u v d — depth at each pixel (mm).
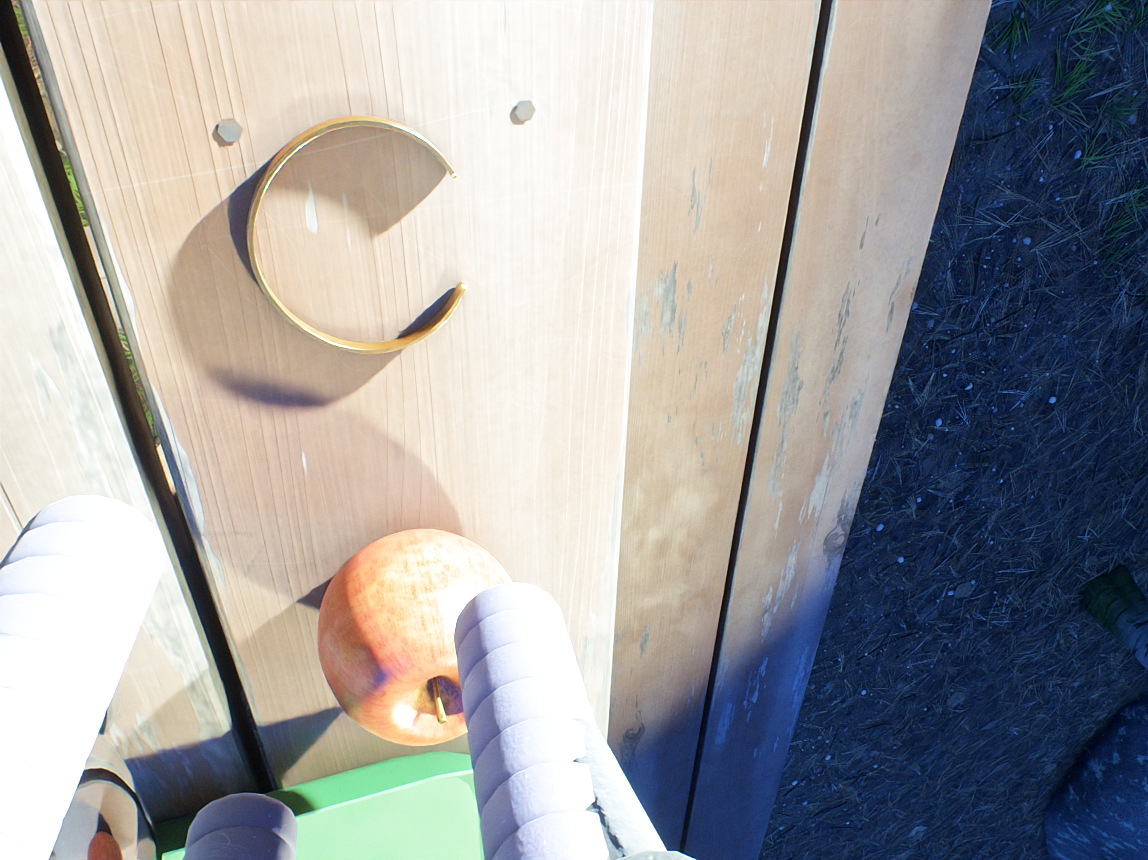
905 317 774
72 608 78
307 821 358
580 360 277
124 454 239
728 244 659
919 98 646
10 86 186
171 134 197
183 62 190
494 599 107
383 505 281
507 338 262
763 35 573
